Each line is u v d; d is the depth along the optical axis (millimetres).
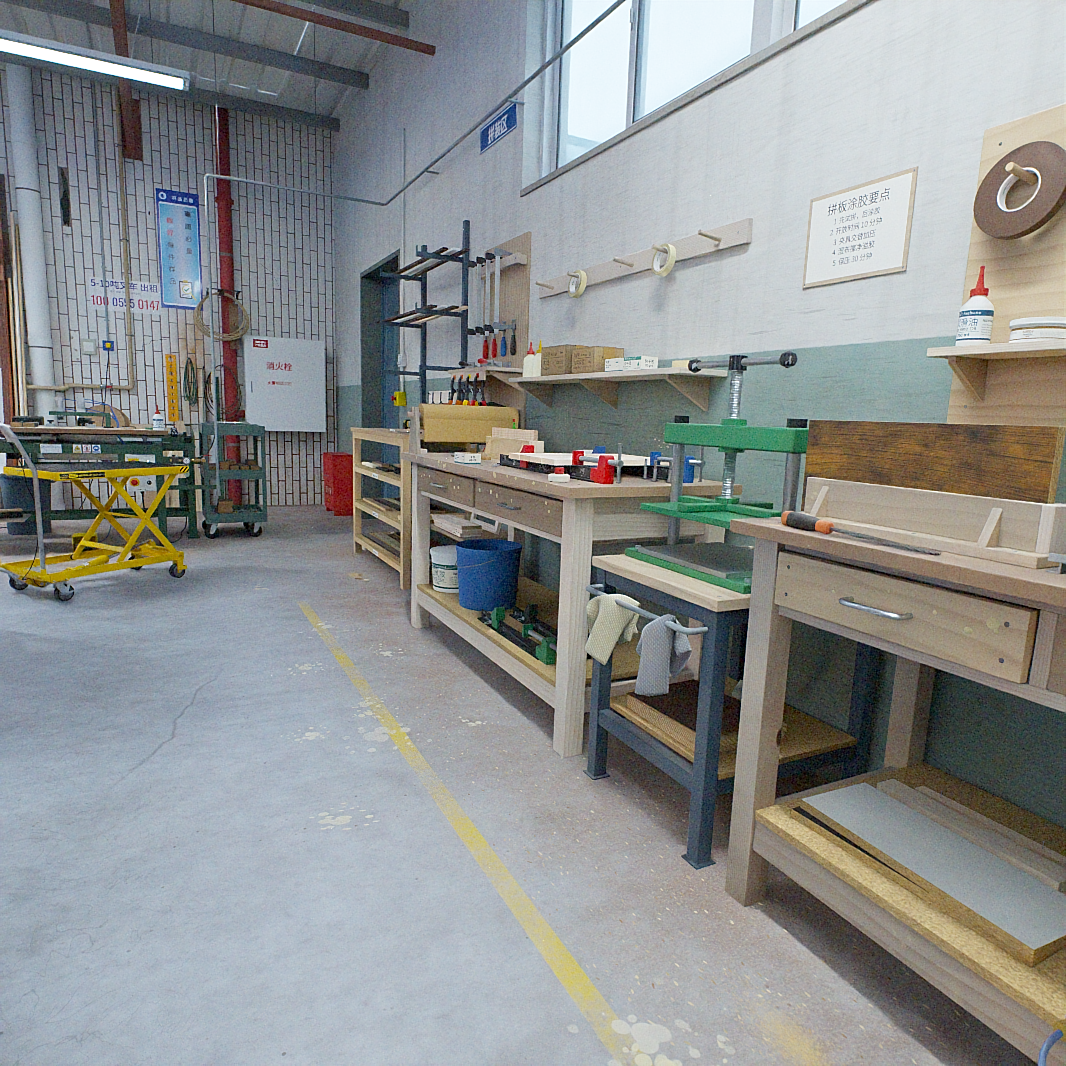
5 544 4886
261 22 5027
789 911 1491
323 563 4656
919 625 1117
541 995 1252
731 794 1952
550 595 3190
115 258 6262
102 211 6165
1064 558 973
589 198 2962
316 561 4709
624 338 2789
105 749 2075
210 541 5258
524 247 3456
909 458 1229
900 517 1228
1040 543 1033
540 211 3336
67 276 6128
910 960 1167
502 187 3680
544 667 2275
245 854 1614
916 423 1214
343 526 6143
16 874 1518
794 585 1335
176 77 4492
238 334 6542
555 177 3187
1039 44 1456
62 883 1495
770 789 1473
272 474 7151
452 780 1972
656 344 2613
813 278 1973
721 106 2263
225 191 6425
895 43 1733
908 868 1227
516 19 3458
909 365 1740
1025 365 1491
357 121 6099
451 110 4237
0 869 1532
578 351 2785
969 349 1465
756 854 1487
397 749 2140
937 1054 1163
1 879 1501
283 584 4070
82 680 2576
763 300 2146
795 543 1276
